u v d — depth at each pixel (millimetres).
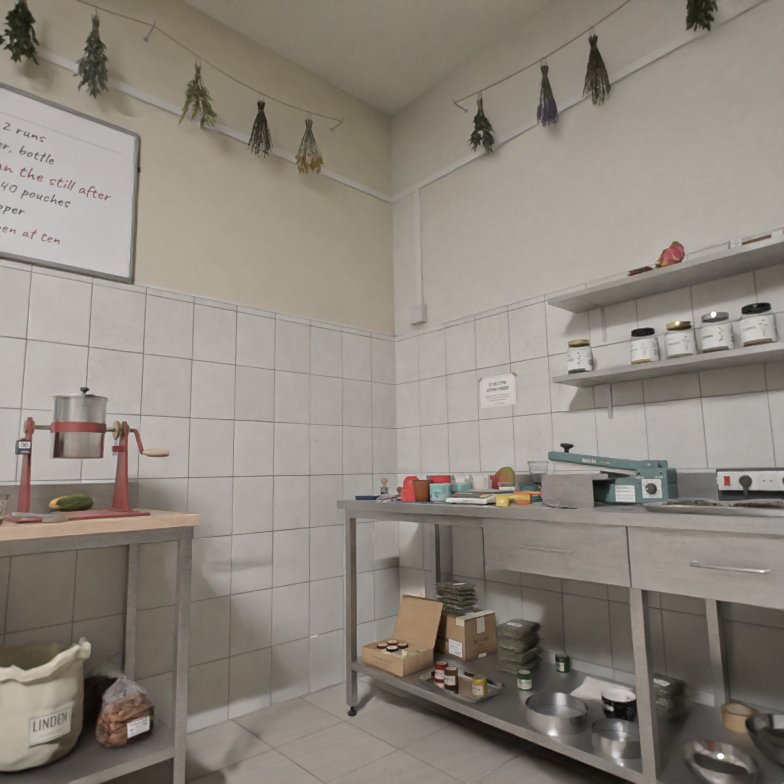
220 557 2395
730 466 1906
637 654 1499
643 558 1488
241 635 2417
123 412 2199
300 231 2881
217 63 2666
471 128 2929
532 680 2131
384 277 3249
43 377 2028
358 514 2419
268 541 2555
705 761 1493
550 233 2516
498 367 2673
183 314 2410
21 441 1594
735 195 1963
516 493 1952
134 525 1617
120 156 2299
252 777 1894
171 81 2497
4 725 1512
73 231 2146
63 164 2150
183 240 2448
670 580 1433
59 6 2214
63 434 1696
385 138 3391
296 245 2853
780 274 1843
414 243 3187
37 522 1527
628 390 2192
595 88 2326
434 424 2960
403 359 3178
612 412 2233
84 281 2159
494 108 2823
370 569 2932
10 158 2032
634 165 2248
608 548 1561
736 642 1852
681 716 1801
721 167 2004
